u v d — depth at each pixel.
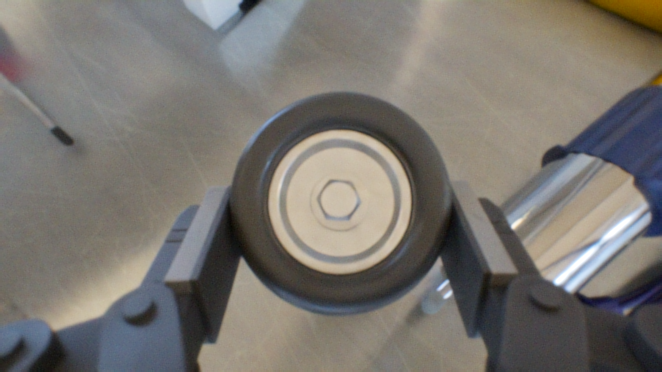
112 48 0.299
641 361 0.069
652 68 0.260
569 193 0.181
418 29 0.287
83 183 0.259
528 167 0.242
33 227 0.251
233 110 0.273
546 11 0.283
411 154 0.099
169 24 0.304
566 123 0.251
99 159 0.265
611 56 0.266
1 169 0.267
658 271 0.216
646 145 0.182
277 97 0.274
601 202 0.177
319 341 0.214
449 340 0.210
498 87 0.264
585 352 0.066
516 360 0.064
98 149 0.268
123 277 0.235
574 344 0.067
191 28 0.302
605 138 0.190
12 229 0.251
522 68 0.268
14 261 0.243
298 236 0.106
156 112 0.276
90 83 0.288
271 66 0.284
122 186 0.257
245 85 0.280
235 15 0.304
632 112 0.195
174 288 0.082
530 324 0.070
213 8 0.284
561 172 0.190
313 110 0.101
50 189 0.259
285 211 0.107
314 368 0.209
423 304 0.190
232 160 0.258
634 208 0.177
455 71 0.271
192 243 0.090
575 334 0.068
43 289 0.236
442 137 0.254
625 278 0.216
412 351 0.209
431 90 0.267
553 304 0.071
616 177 0.180
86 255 0.242
